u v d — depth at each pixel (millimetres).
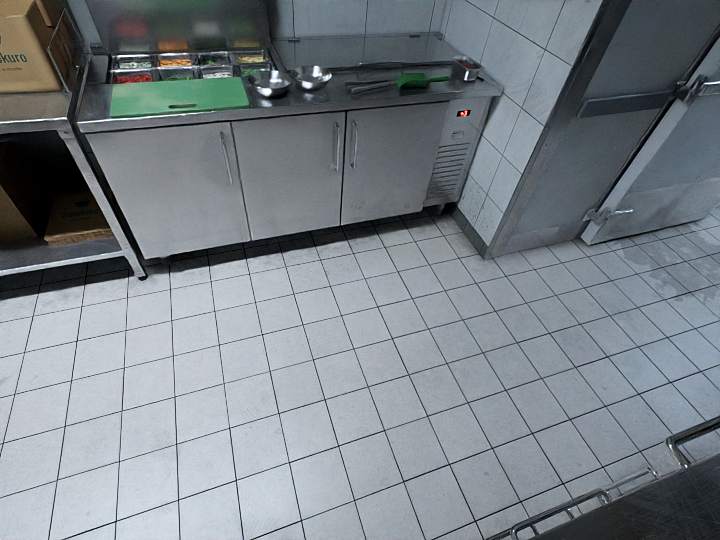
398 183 2129
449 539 1399
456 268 2284
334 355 1847
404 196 2216
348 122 1761
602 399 1803
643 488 715
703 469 745
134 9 1717
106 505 1390
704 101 1818
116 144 1506
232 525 1377
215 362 1778
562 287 2248
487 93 1890
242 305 1999
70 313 1891
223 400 1666
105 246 1900
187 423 1593
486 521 1444
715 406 1825
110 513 1375
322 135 1765
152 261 2145
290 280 2130
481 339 1970
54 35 1474
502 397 1771
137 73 1768
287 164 1815
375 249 2340
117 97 1517
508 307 2120
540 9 1627
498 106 1973
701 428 809
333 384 1751
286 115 1650
